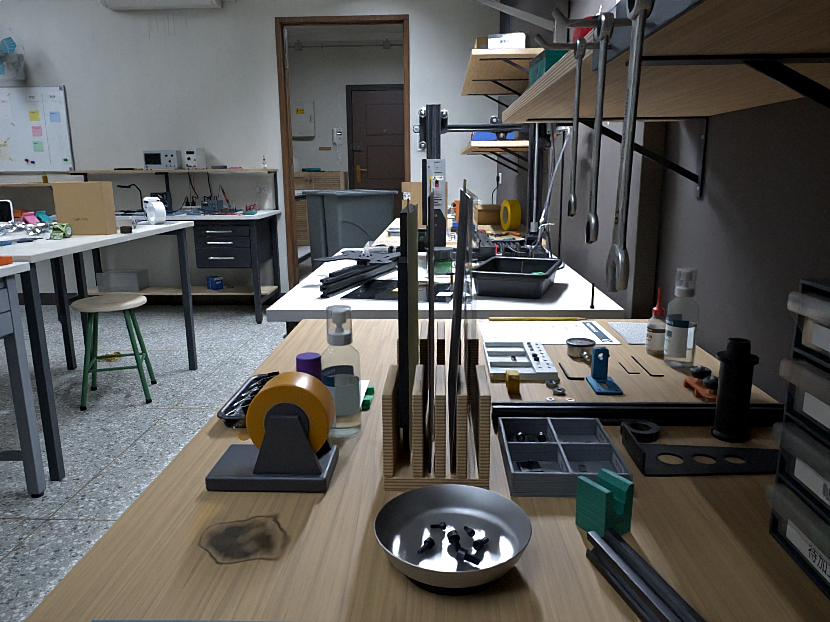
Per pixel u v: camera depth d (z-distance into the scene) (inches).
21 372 76.03
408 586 16.22
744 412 24.25
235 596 15.91
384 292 54.30
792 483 17.26
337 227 168.42
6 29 177.95
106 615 15.27
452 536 17.13
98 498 79.41
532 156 69.61
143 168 184.78
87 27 176.88
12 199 188.49
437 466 20.77
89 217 98.64
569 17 77.73
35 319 79.06
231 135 181.61
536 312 47.78
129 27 176.39
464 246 20.46
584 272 69.55
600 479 18.93
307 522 19.21
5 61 173.98
